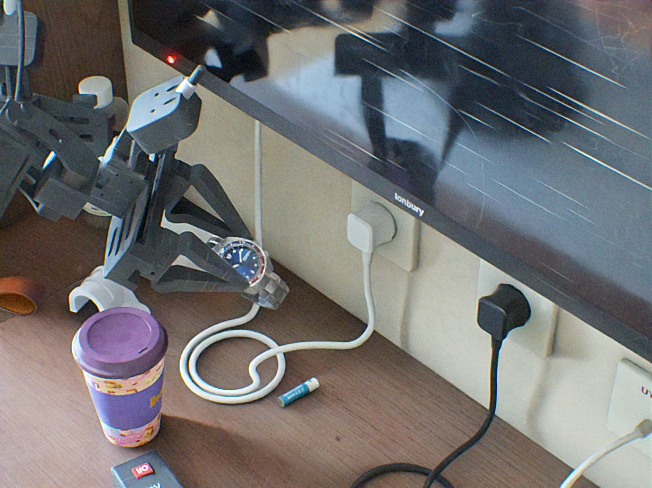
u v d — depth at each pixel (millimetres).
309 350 1318
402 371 1295
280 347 1294
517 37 871
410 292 1268
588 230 903
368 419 1246
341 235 1312
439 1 911
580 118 862
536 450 1216
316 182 1303
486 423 1220
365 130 1039
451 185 991
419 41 945
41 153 1182
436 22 923
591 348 1110
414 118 988
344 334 1336
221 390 1266
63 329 1341
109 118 1167
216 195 1064
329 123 1070
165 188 1040
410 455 1211
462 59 920
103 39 1442
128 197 1009
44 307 1367
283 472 1196
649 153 831
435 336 1270
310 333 1337
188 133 955
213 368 1298
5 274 1408
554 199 914
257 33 1089
